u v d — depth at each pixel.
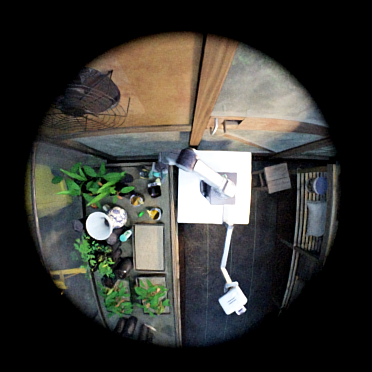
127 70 0.335
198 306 1.922
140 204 0.965
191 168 0.445
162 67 0.336
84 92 0.401
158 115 0.617
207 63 0.307
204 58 0.291
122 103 0.499
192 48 0.275
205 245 1.873
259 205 1.844
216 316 1.932
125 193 0.920
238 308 0.471
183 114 0.616
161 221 1.063
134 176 1.044
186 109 0.571
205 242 1.871
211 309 1.925
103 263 0.891
